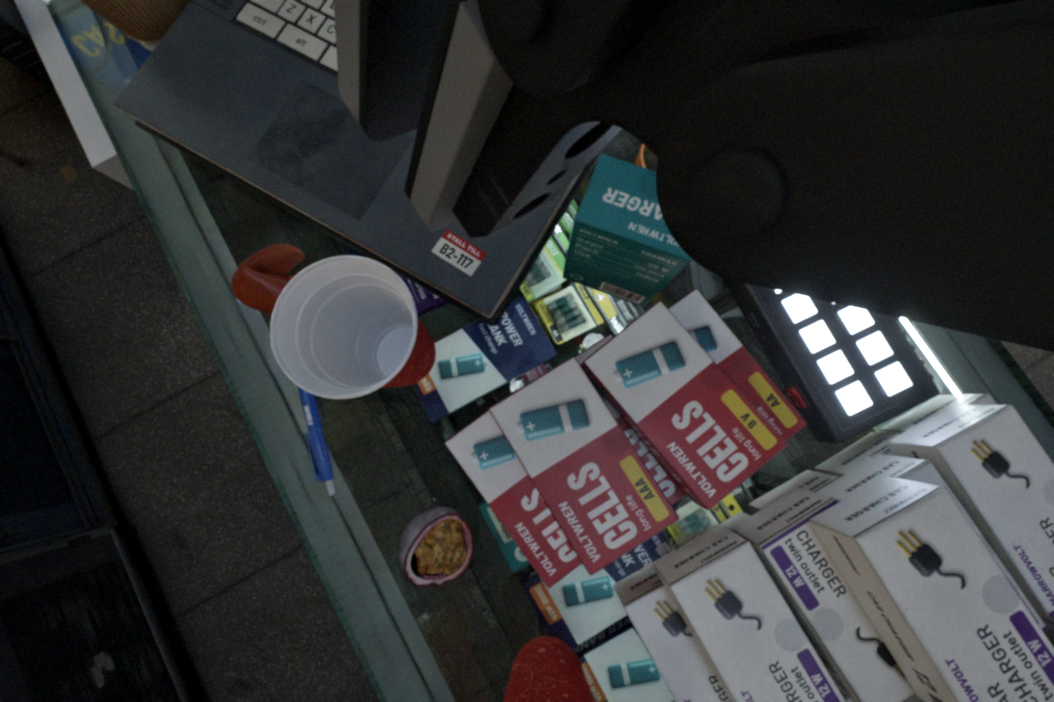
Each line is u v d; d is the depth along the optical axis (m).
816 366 0.289
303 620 1.157
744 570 0.232
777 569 0.231
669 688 0.257
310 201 0.291
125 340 1.272
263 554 1.182
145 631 1.068
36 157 1.359
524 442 0.264
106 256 1.308
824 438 0.293
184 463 1.221
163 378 1.254
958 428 0.243
